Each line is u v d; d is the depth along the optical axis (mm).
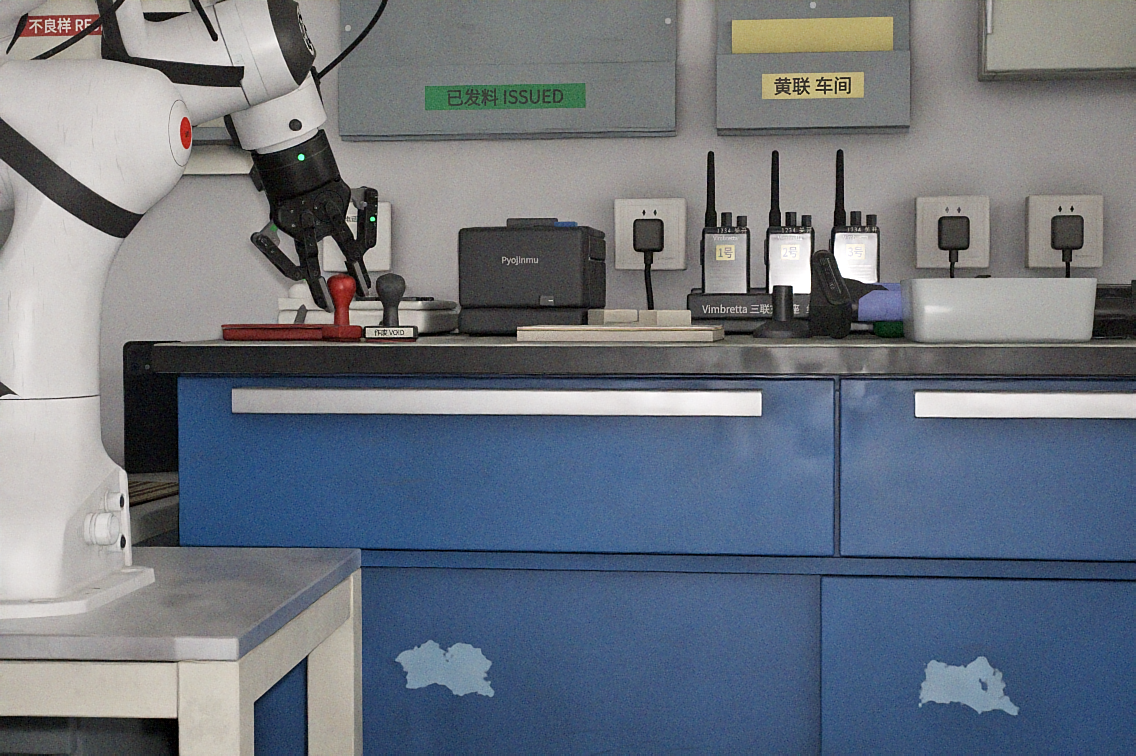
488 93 2236
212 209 2311
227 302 2314
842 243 2103
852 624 1713
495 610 1778
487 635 1781
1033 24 2080
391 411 1705
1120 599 1679
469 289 2034
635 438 1710
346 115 2261
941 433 1672
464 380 1729
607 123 2219
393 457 1742
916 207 2157
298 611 1311
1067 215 2113
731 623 1748
